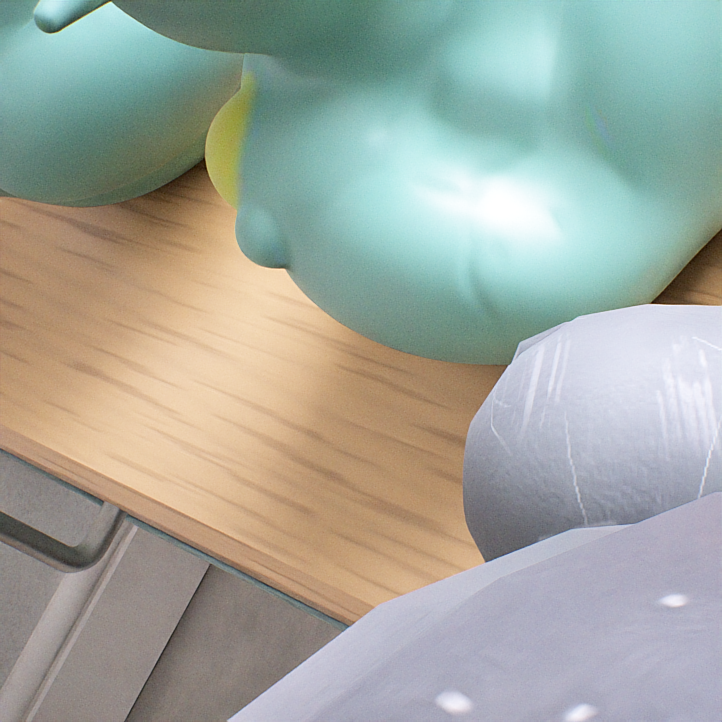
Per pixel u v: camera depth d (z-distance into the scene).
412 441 0.272
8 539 0.705
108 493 0.315
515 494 0.094
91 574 1.597
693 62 0.222
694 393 0.092
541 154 0.233
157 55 0.294
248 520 0.287
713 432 0.091
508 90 0.231
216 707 1.591
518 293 0.230
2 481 1.540
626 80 0.224
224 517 0.290
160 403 0.313
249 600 1.624
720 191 0.231
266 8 0.221
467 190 0.234
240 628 1.616
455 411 0.270
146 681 1.660
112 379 0.324
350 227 0.239
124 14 0.293
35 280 0.352
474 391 0.269
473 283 0.231
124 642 1.633
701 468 0.090
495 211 0.231
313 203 0.242
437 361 0.276
